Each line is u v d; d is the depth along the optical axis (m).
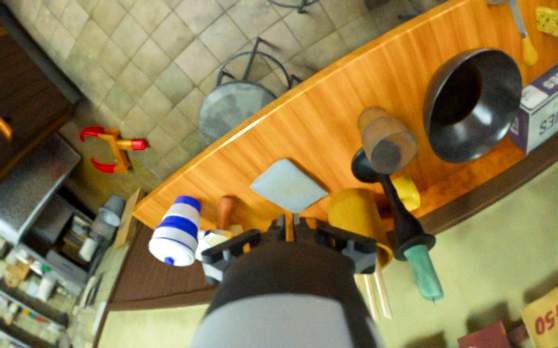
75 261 1.741
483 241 0.296
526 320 0.159
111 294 1.042
